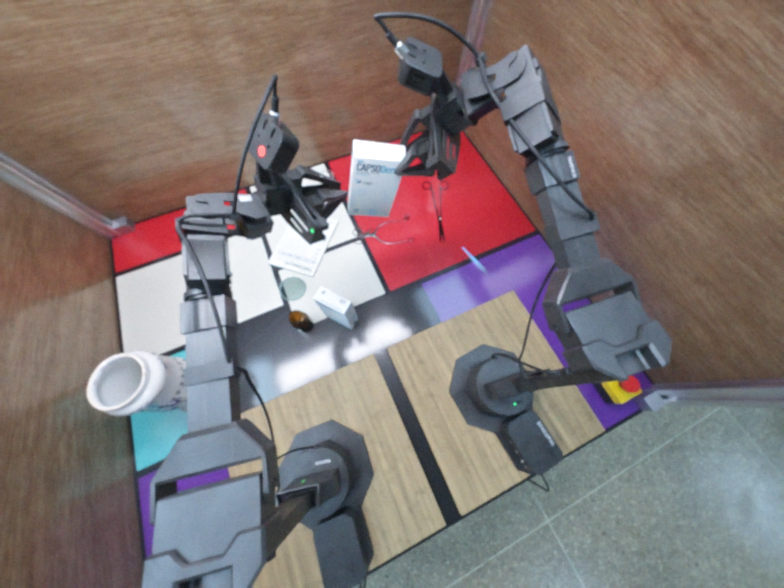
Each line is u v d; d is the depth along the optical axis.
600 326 0.298
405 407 0.689
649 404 0.667
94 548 0.505
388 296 0.796
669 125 0.495
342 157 0.986
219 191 0.905
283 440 0.643
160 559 0.219
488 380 0.621
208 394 0.267
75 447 0.541
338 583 0.512
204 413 0.262
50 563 0.443
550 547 1.179
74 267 0.697
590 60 0.569
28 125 0.582
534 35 0.656
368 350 0.739
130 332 0.746
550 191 0.309
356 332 0.756
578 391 0.693
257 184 0.348
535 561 1.161
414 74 0.312
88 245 0.766
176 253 0.835
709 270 0.523
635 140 0.551
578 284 0.302
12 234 0.588
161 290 0.791
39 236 0.642
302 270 0.815
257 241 0.855
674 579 1.147
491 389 0.561
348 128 0.904
